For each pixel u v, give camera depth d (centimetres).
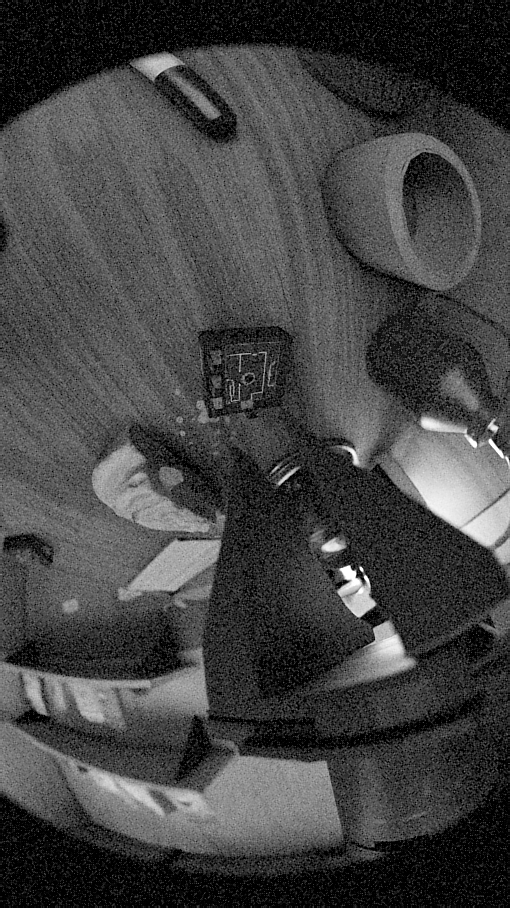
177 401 15.0
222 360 11.9
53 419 12.0
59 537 21.0
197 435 17.8
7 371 8.3
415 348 12.4
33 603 85.2
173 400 14.8
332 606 7.6
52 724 36.1
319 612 6.7
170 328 11.3
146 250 7.6
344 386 19.0
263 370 13.2
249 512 7.0
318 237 9.2
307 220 8.2
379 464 29.4
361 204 5.7
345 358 16.7
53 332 8.5
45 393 10.6
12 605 76.1
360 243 8.2
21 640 67.3
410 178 5.1
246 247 9.0
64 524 19.7
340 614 7.7
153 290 9.3
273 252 9.5
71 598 83.0
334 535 20.0
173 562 33.5
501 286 7.9
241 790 23.7
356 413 22.3
